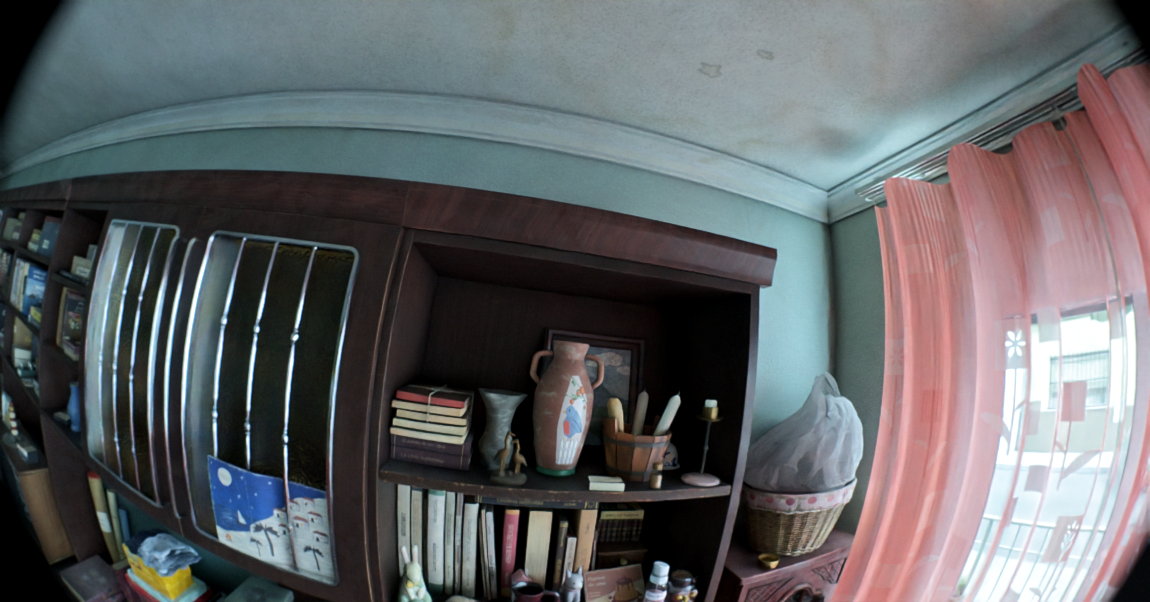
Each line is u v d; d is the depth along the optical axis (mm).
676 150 941
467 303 777
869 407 828
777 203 1047
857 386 891
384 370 479
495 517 695
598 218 572
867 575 475
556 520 627
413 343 629
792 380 951
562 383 599
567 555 576
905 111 576
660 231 593
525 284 765
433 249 561
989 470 324
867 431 810
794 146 845
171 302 375
